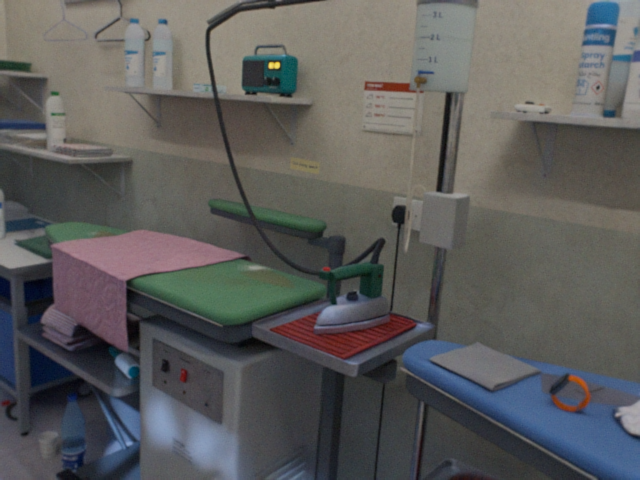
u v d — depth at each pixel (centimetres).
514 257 162.5
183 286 171.9
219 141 231.4
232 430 166.5
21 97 328.3
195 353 172.6
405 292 186.3
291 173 209.9
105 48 271.6
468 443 179.1
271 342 146.0
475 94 163.5
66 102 299.2
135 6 253.6
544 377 127.5
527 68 153.7
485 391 119.5
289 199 212.1
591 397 119.7
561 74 148.7
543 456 107.4
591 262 150.0
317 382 190.4
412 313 185.7
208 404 170.9
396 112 179.4
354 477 209.9
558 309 156.8
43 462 238.8
